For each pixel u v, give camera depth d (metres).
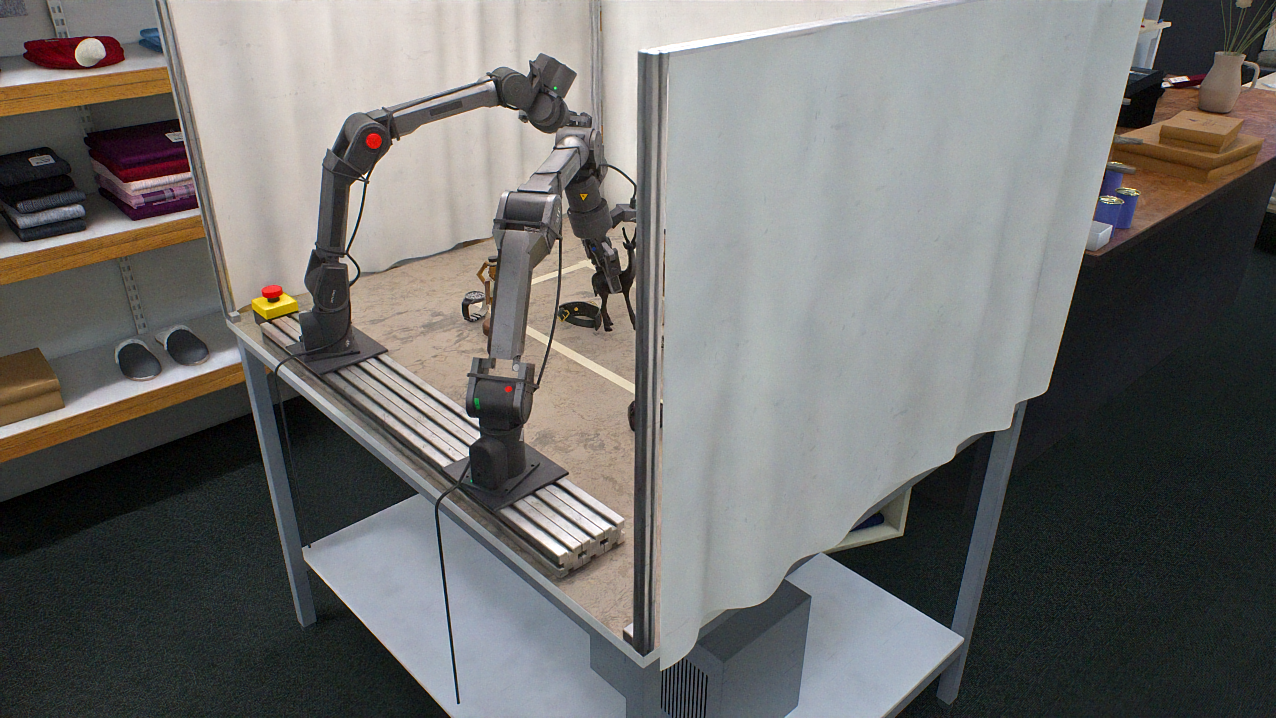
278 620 2.412
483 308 2.008
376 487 2.914
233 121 1.883
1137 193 2.384
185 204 2.560
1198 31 7.249
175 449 3.085
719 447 1.102
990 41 1.171
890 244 1.177
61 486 2.902
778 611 1.726
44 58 2.310
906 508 2.686
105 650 2.317
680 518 1.060
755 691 1.741
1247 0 3.249
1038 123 1.345
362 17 1.974
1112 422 3.289
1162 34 7.438
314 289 1.674
